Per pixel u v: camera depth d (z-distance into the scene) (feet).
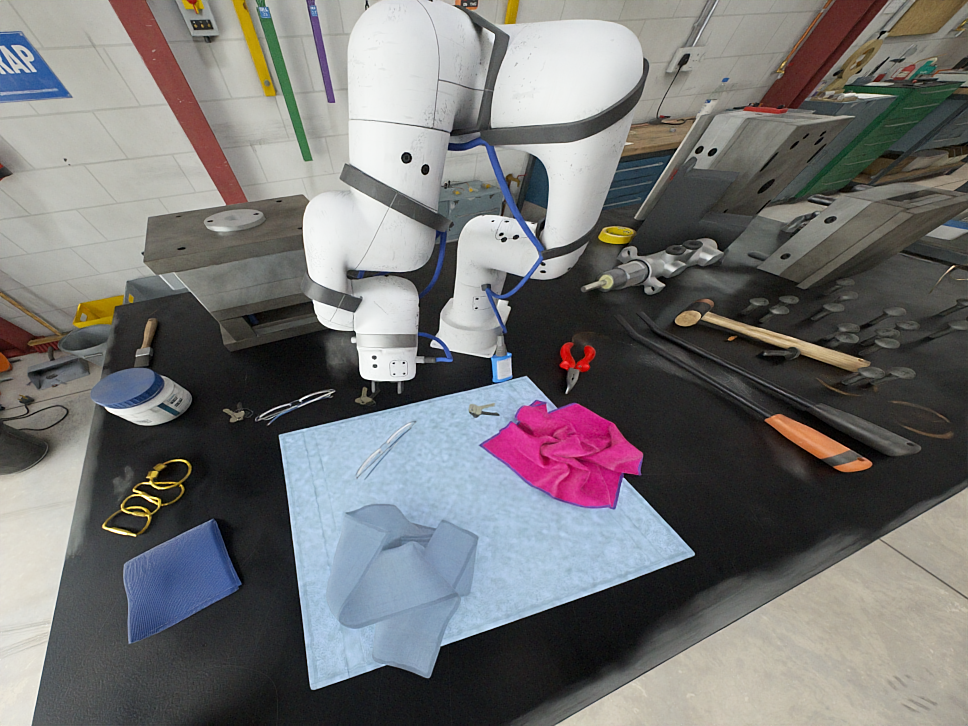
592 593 1.139
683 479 1.414
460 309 1.794
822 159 9.019
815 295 2.318
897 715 2.702
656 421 1.628
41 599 3.532
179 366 2.059
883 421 1.576
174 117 4.762
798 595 3.292
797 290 2.370
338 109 5.347
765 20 6.489
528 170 7.305
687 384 1.788
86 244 5.748
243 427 1.704
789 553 1.201
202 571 1.223
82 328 5.756
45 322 6.677
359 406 1.772
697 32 6.242
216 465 1.553
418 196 0.832
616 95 0.681
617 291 2.454
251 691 1.000
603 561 1.196
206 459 1.578
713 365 1.880
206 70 4.476
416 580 1.072
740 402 1.659
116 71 4.213
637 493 1.367
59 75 4.084
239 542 1.305
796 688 2.834
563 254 1.161
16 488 4.471
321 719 0.952
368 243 0.905
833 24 6.768
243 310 1.892
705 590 1.133
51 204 5.120
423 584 1.061
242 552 1.278
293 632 1.097
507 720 0.936
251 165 5.592
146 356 2.097
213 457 1.584
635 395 1.749
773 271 2.528
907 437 1.511
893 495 1.331
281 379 1.941
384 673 1.016
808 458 1.458
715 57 6.780
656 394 1.748
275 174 5.832
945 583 3.313
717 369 1.857
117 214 5.529
